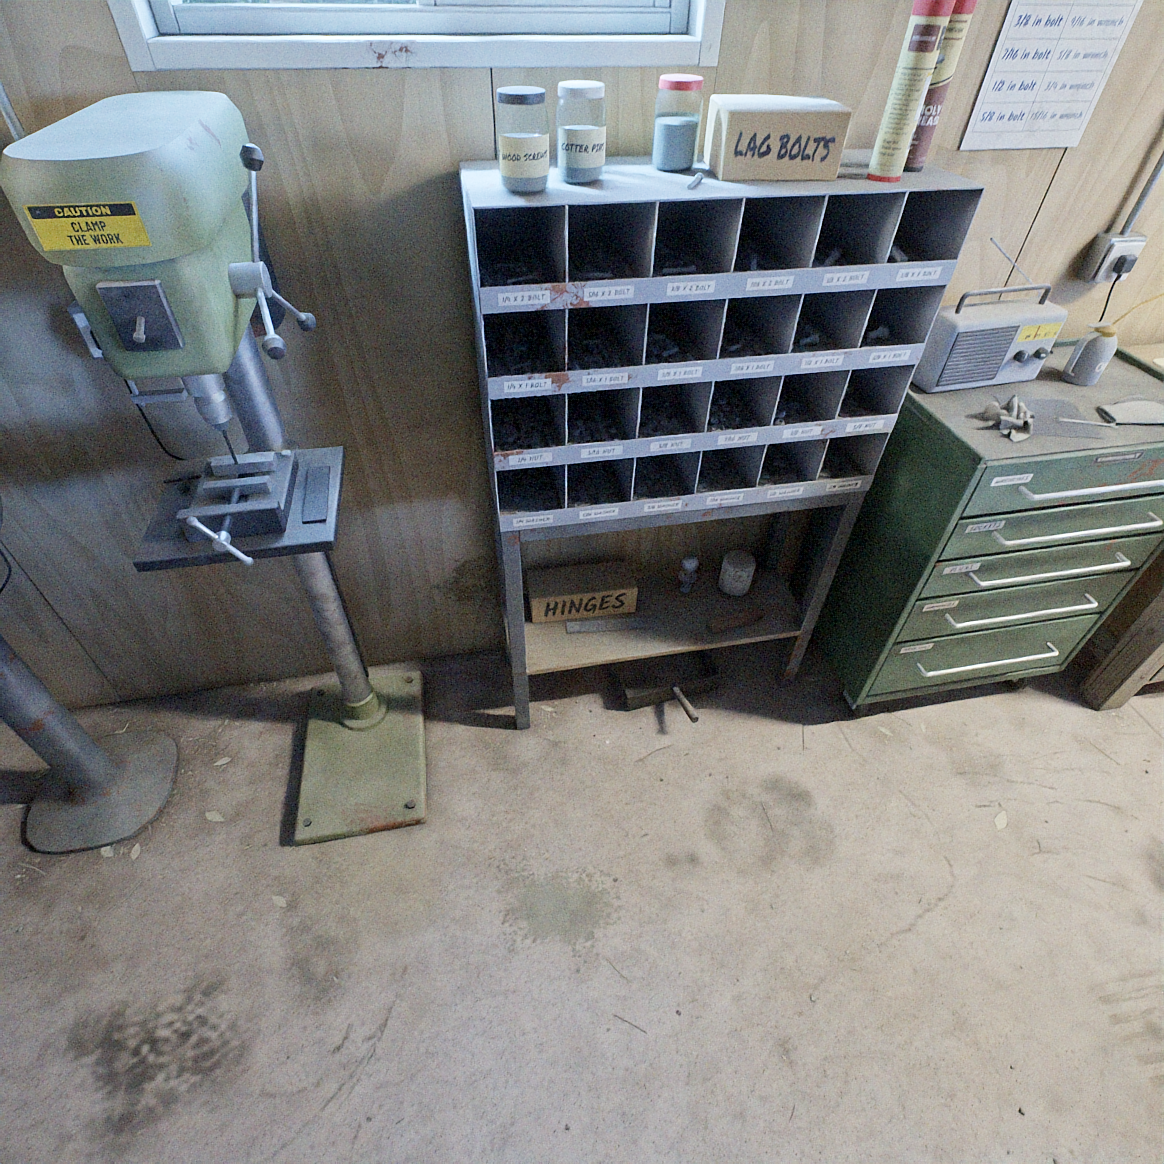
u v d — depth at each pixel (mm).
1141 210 1534
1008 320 1409
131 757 1793
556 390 1199
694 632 1848
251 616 1847
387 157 1180
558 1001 1423
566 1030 1384
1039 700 2021
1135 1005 1431
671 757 1861
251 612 1837
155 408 1403
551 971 1465
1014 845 1687
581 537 1886
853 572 1764
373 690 1857
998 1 1199
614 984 1448
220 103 962
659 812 1741
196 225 784
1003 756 1876
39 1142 1244
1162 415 1409
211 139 866
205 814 1721
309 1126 1266
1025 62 1272
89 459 1451
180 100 969
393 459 1597
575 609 1851
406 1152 1240
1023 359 1468
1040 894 1599
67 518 1536
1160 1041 1383
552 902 1571
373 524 1715
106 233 726
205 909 1550
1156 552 1615
